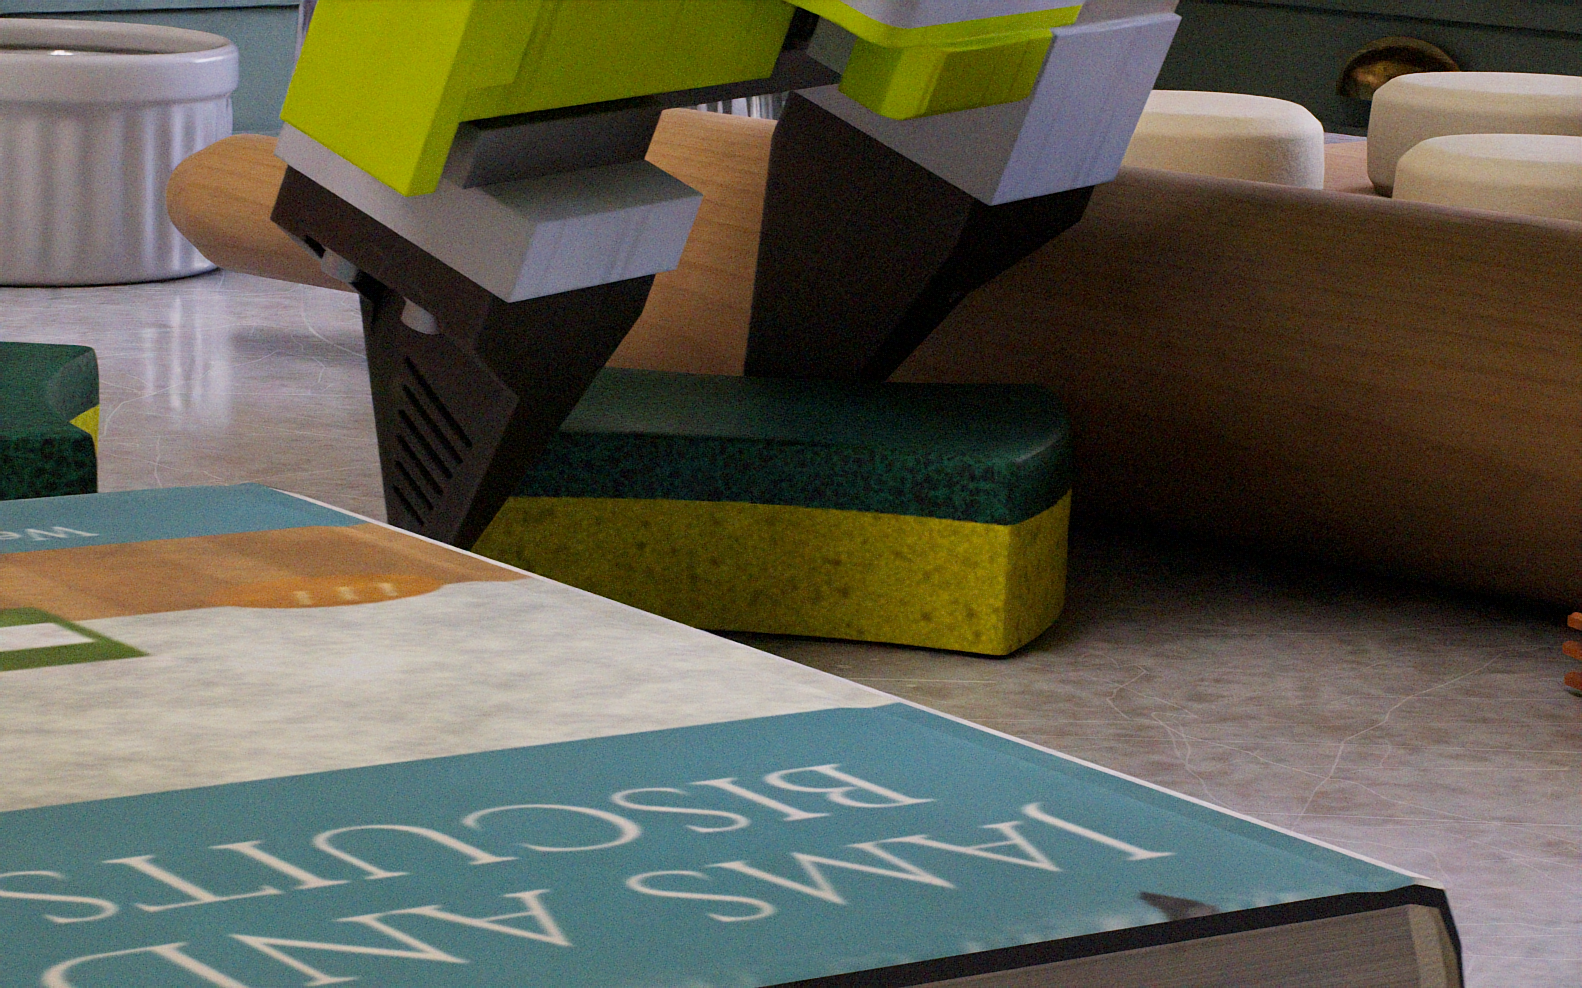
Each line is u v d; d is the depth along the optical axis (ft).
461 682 1.535
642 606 2.147
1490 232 2.256
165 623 1.610
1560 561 2.197
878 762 1.445
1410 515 2.244
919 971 1.236
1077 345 2.359
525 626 1.624
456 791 1.392
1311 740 1.983
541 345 1.998
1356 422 2.246
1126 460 2.358
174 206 2.918
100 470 2.511
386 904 1.268
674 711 1.504
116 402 2.728
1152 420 2.333
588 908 1.270
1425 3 9.431
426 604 1.655
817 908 1.277
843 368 2.317
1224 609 2.246
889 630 2.131
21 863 1.298
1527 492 2.187
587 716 1.493
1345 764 1.942
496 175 1.944
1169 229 2.354
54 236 3.169
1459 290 2.228
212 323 3.043
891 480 2.118
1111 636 2.176
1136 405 2.338
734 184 2.545
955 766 1.443
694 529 2.140
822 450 2.126
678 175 2.574
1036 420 2.206
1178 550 2.389
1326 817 1.853
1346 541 2.293
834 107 2.297
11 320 3.025
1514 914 1.721
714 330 2.531
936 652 2.129
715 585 2.144
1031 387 2.303
